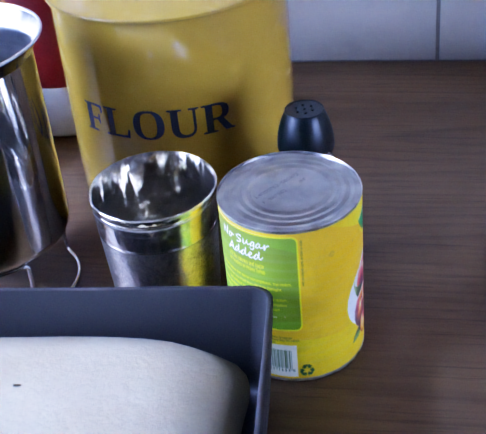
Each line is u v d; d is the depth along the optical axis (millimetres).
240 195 479
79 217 658
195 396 430
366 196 648
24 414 422
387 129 722
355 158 690
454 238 599
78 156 730
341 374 507
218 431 418
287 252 455
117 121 596
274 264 461
